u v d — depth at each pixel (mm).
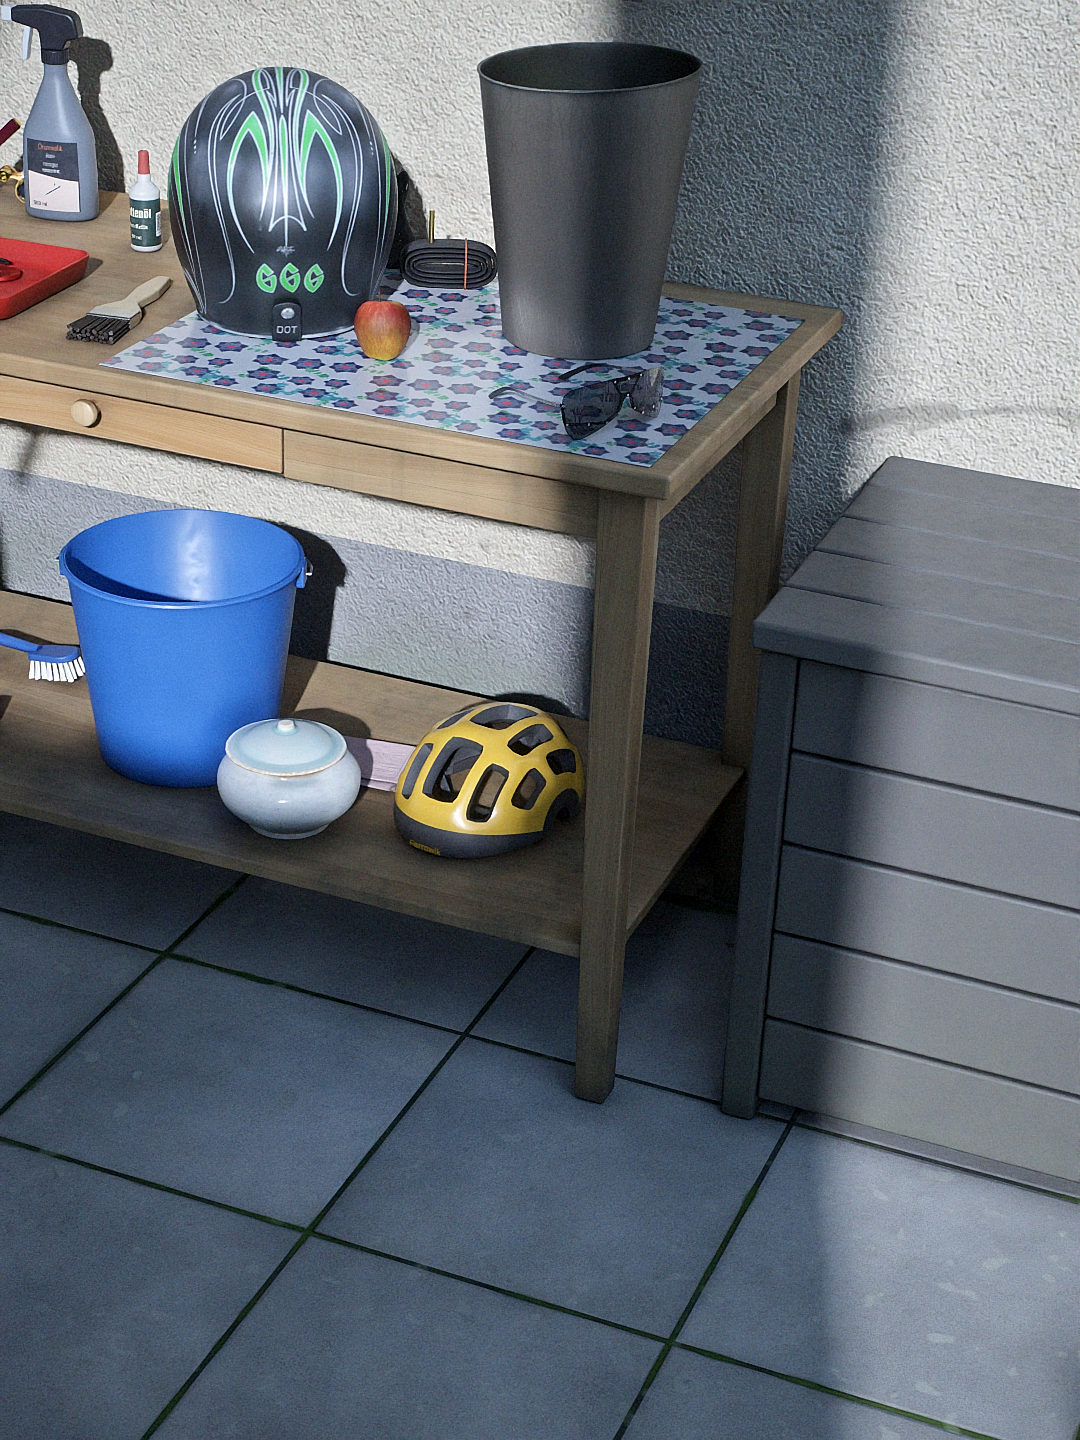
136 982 3017
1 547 3580
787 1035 2757
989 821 2552
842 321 2959
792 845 2660
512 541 3255
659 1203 2683
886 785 2580
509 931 2787
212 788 3037
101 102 3217
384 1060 2896
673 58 2741
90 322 2728
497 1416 2387
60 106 3043
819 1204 2693
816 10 2818
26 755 3092
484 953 3106
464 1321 2504
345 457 2613
